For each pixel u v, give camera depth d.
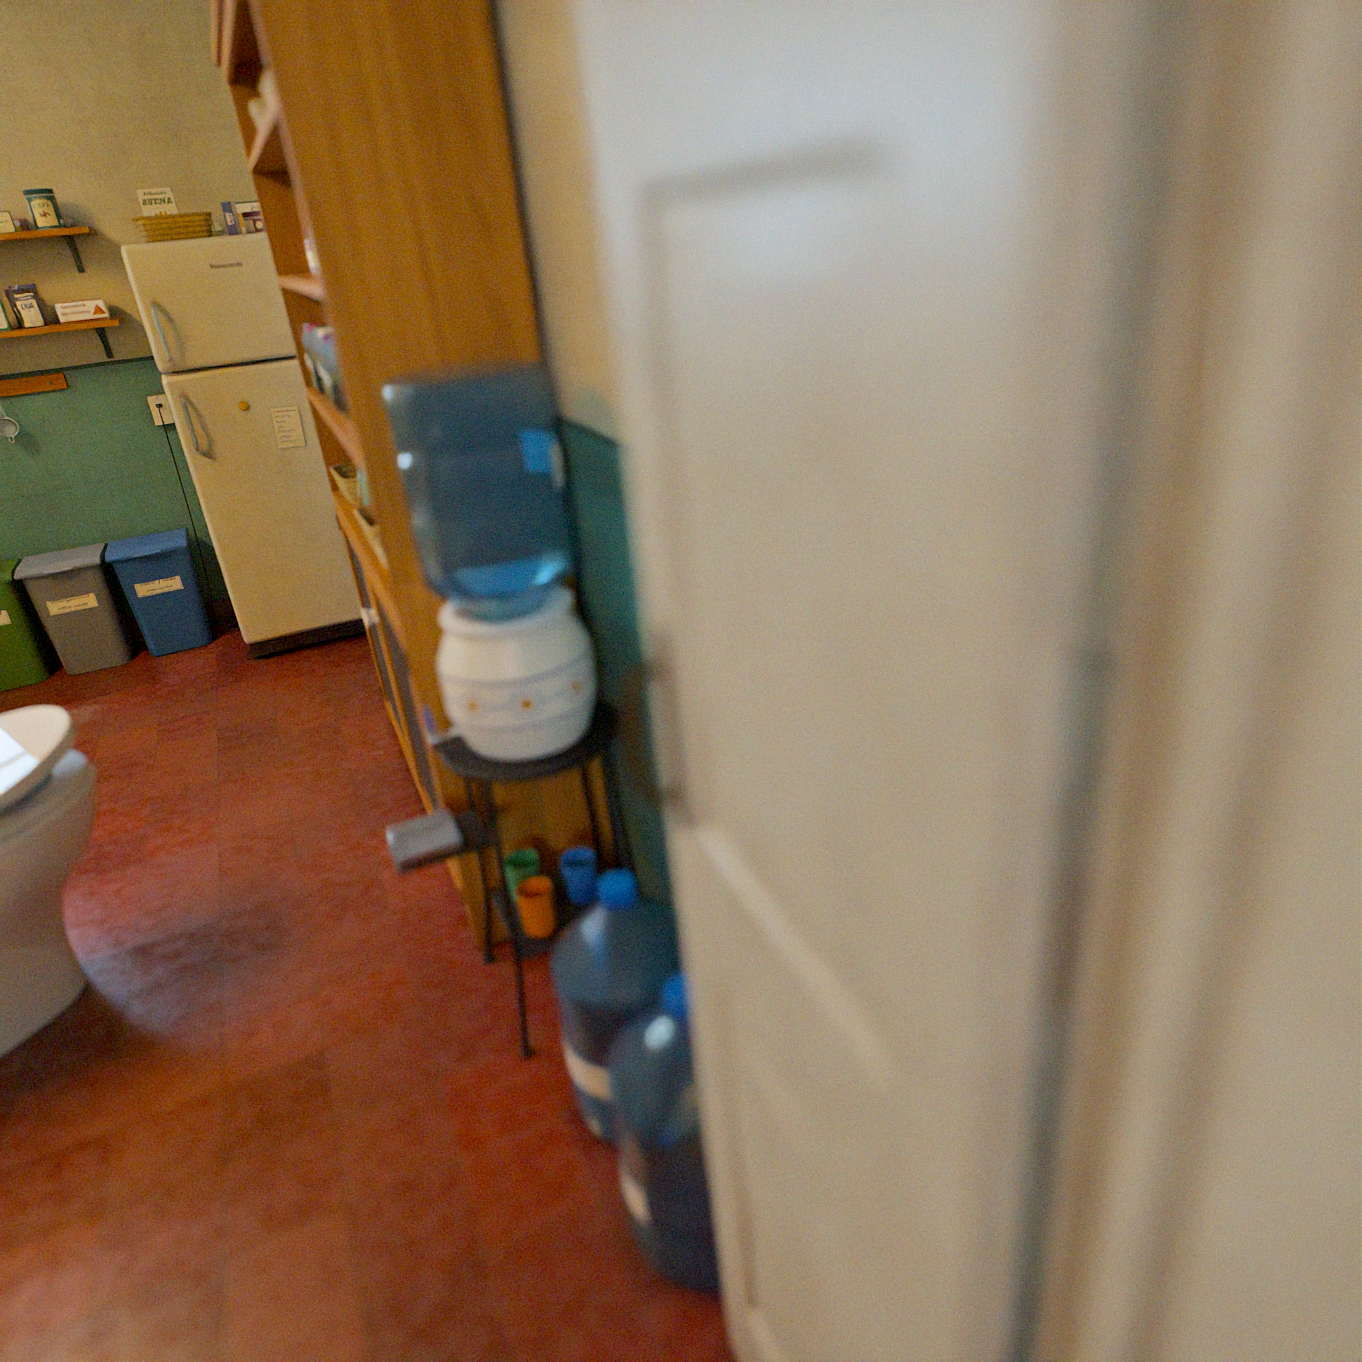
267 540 3.715
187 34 3.608
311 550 3.796
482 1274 1.520
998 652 0.405
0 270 3.631
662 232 0.660
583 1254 1.535
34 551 4.007
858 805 0.580
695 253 0.613
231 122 3.760
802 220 0.484
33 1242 1.640
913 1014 0.564
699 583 0.753
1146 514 0.374
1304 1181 0.387
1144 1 0.553
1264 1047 0.388
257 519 3.673
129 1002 2.158
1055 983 0.494
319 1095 1.872
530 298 1.741
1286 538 0.324
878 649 0.516
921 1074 0.573
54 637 3.880
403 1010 2.060
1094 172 0.331
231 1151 1.772
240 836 2.740
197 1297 1.527
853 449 0.487
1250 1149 0.409
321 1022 2.049
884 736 0.534
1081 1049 0.498
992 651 0.408
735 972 0.903
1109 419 0.651
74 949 2.346
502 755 1.723
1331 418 0.301
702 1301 1.452
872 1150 0.679
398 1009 2.064
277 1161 1.744
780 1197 0.950
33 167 3.563
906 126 0.380
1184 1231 0.461
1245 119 0.301
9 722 2.113
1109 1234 0.496
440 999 2.080
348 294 1.617
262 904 2.442
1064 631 0.407
